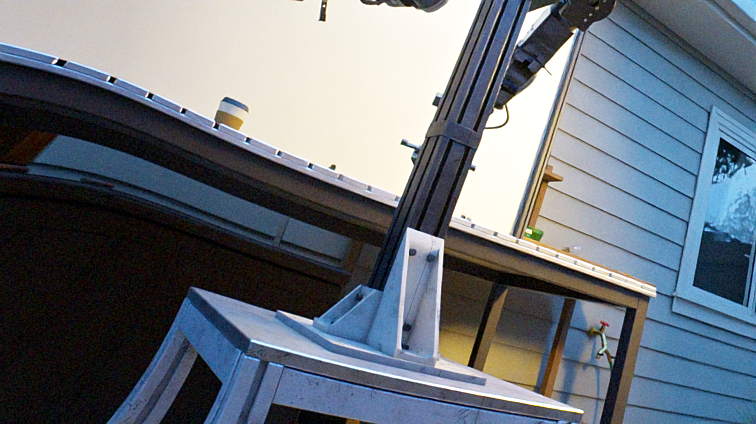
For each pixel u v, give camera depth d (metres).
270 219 2.233
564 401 3.025
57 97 0.837
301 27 1.761
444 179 0.903
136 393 0.752
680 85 3.978
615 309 3.341
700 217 3.922
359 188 1.120
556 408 0.787
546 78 2.338
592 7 1.171
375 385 0.630
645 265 3.540
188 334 0.730
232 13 1.632
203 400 1.519
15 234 1.358
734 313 3.952
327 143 1.765
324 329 0.764
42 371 1.367
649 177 3.668
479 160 2.094
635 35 3.744
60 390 1.379
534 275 1.360
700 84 4.137
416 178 0.907
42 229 1.376
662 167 3.753
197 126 0.948
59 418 1.379
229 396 0.530
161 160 1.419
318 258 2.340
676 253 3.732
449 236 1.237
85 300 1.402
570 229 3.206
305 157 1.717
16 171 1.479
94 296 1.411
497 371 2.792
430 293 0.837
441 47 2.059
